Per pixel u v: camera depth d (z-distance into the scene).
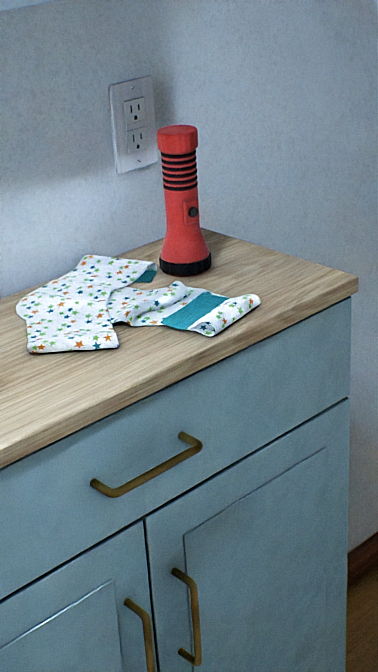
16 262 1.222
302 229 1.584
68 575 1.009
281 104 1.466
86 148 1.245
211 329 1.083
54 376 1.013
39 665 1.015
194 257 1.220
